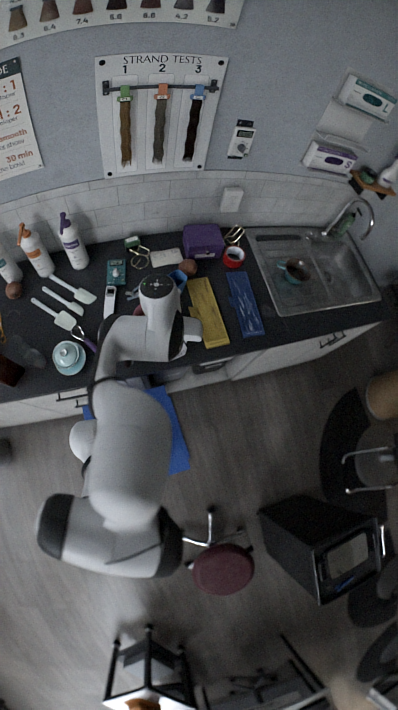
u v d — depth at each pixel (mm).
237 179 921
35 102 390
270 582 1414
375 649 1111
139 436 304
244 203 1066
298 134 747
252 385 1925
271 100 598
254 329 1037
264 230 1241
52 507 249
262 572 1440
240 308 1045
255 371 1682
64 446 1515
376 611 1334
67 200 767
